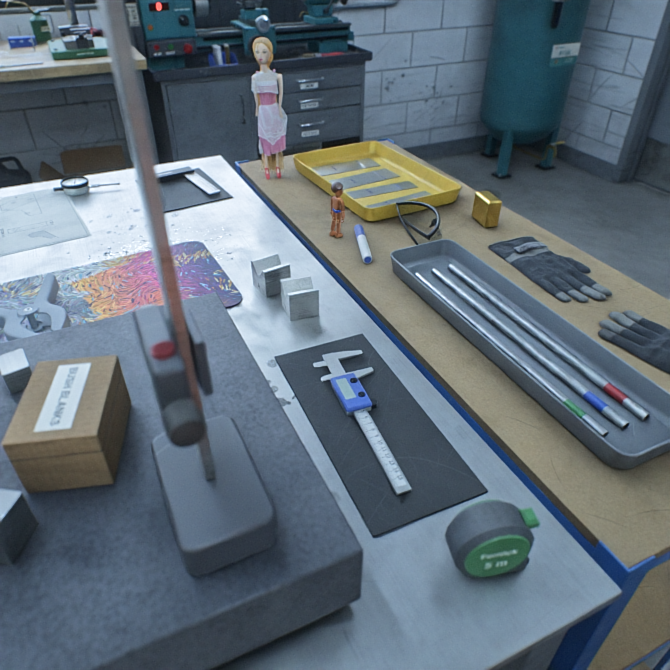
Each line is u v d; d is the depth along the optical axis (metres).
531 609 0.462
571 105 3.648
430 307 0.860
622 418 0.645
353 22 3.134
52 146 2.823
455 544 0.461
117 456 0.477
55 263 0.934
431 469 0.576
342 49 2.783
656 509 0.563
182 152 2.568
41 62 2.069
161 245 0.303
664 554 0.539
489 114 3.437
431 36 3.381
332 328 0.782
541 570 0.489
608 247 2.794
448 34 3.421
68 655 0.354
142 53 2.395
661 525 0.548
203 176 1.246
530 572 0.488
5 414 0.527
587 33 3.407
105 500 0.449
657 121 3.256
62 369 0.487
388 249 1.013
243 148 2.681
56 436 0.424
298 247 0.978
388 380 0.689
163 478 0.425
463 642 0.440
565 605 0.464
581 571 0.488
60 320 0.745
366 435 0.606
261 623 0.407
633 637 0.818
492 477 0.571
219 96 2.503
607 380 0.716
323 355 0.718
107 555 0.409
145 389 0.555
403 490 0.547
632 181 3.505
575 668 0.628
